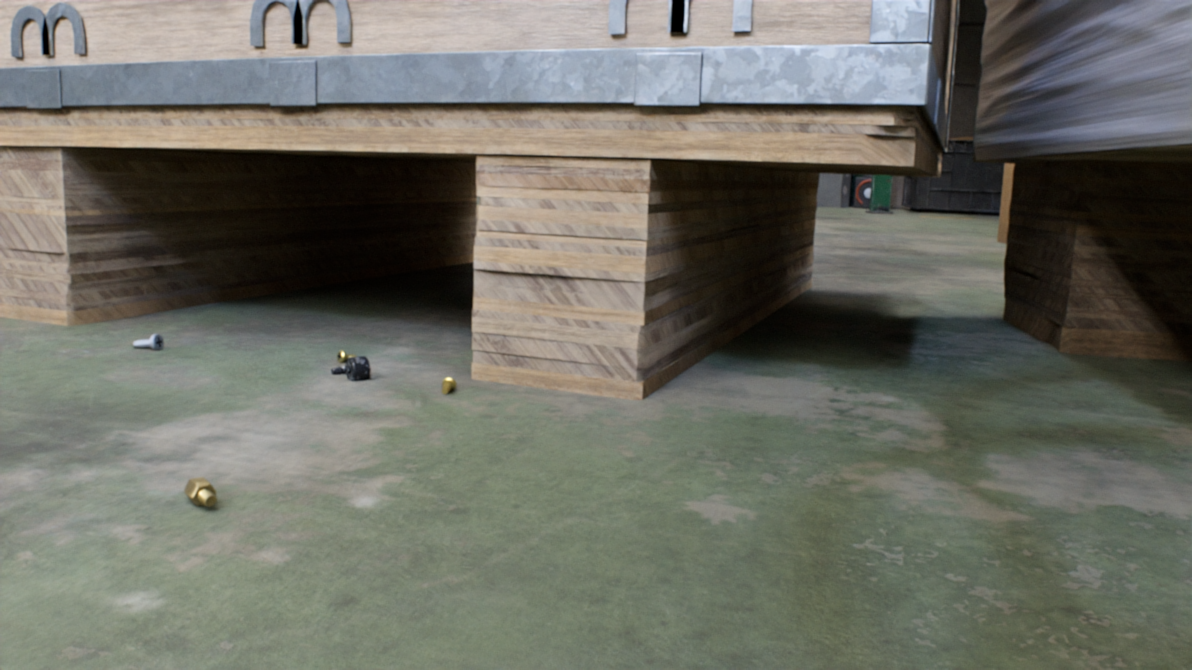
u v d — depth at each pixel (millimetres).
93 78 414
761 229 521
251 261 566
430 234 757
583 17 324
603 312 342
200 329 454
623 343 340
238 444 271
